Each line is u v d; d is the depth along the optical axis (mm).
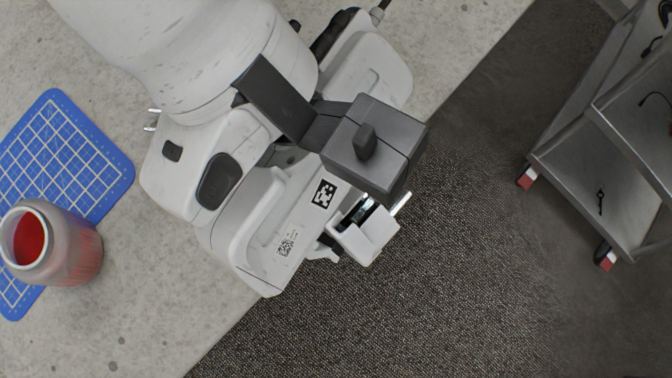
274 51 260
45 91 684
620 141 963
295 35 283
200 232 331
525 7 767
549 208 1451
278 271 347
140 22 213
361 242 373
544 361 1330
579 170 1296
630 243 1248
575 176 1290
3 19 721
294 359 1311
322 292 1361
